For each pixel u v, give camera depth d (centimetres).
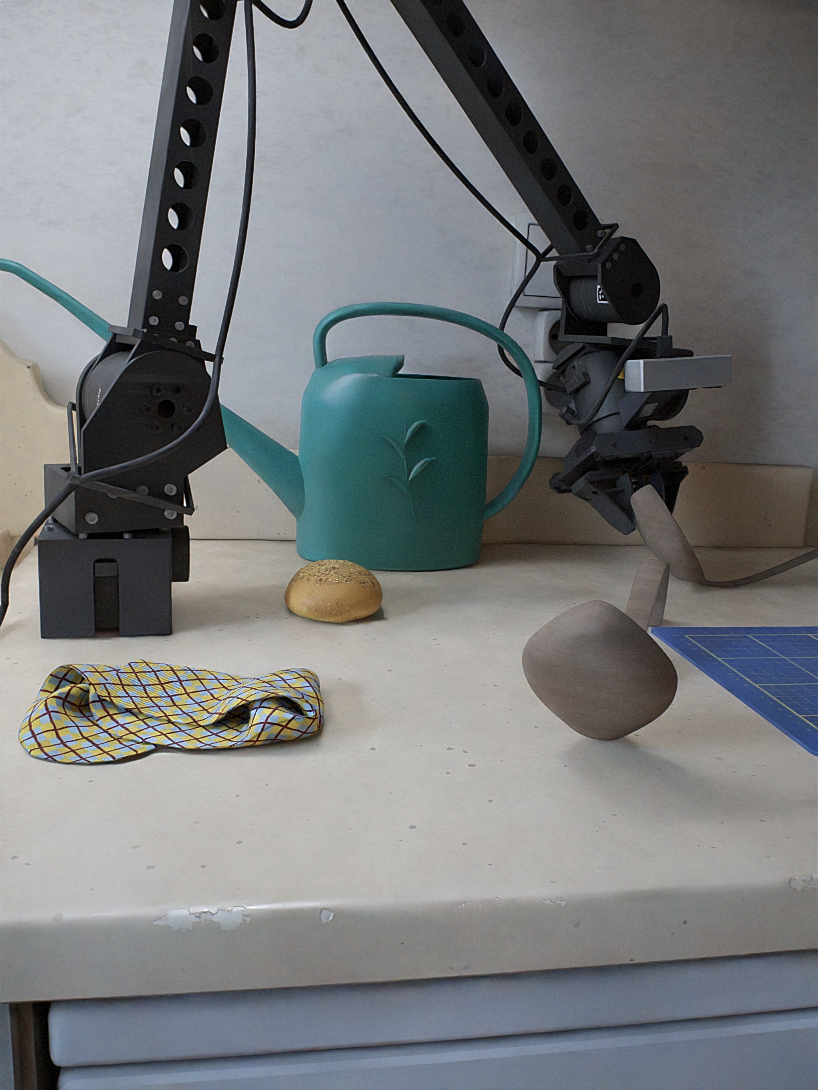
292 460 85.4
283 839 39.2
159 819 40.2
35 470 87.8
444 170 90.8
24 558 82.7
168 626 63.9
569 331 88.7
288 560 86.4
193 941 33.9
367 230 90.9
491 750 48.8
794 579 89.5
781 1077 43.3
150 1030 37.0
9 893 34.4
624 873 38.0
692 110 93.5
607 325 96.9
